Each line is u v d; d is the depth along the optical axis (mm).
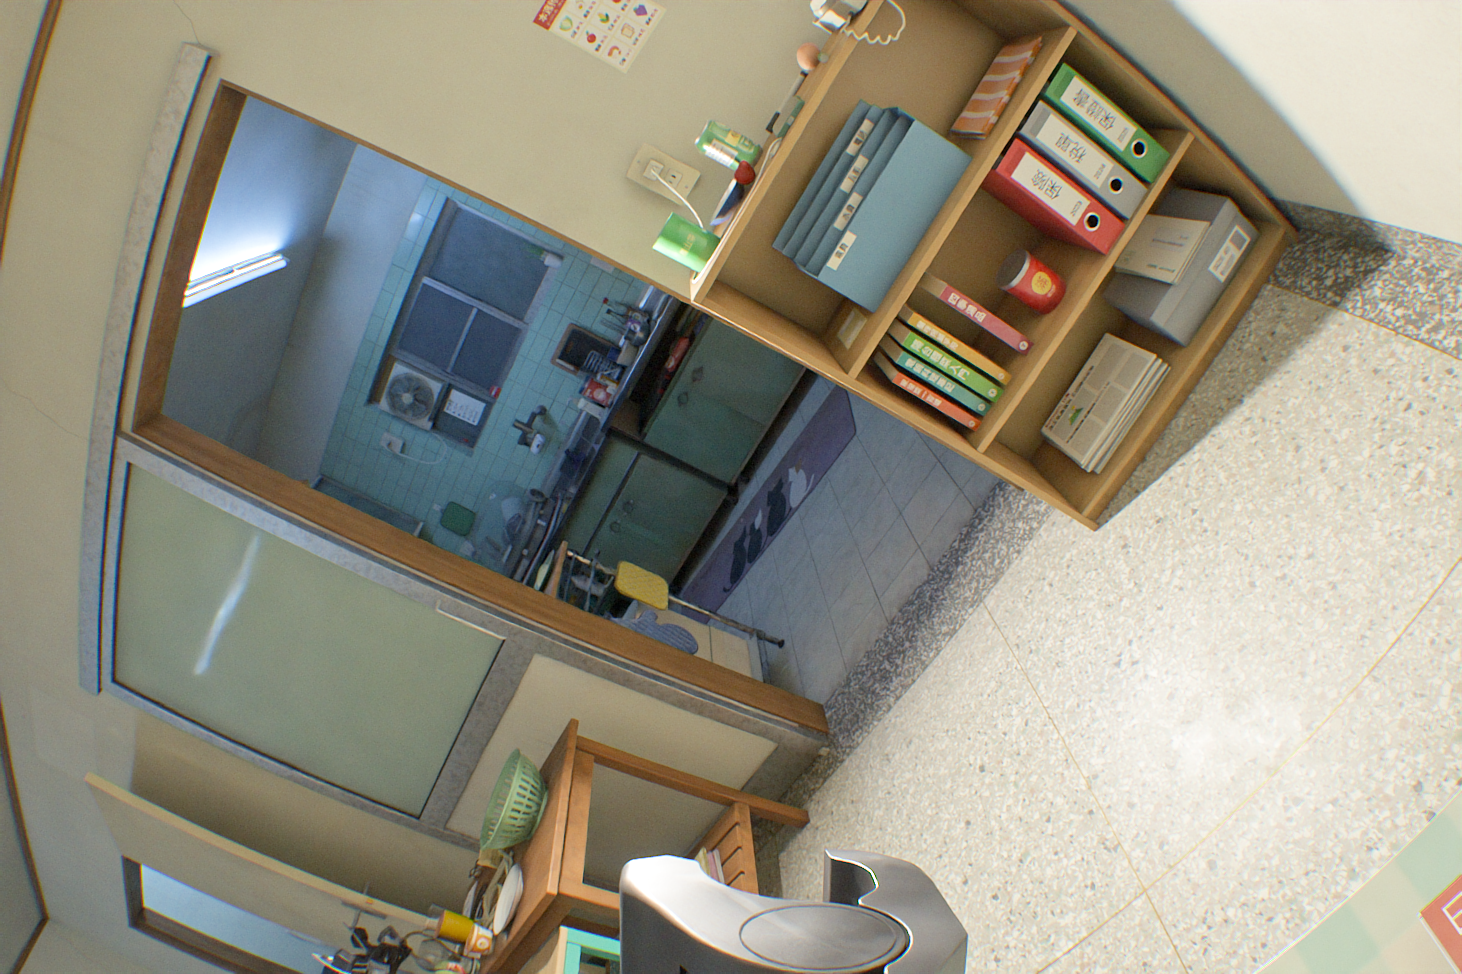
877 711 1923
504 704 1909
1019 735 1421
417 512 4294
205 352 2807
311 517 1675
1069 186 1166
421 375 3947
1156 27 910
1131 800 1103
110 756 2033
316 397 3919
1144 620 1257
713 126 1259
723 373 3505
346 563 1683
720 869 1768
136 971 2719
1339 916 220
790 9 1254
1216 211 1225
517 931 1412
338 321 3735
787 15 1259
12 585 1701
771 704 2061
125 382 1460
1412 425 874
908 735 1755
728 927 165
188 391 2799
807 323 1522
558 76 1286
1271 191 1163
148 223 1261
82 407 1486
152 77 1173
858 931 161
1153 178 1161
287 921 2326
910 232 1238
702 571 3874
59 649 1817
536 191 1385
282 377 3846
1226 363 1300
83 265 1333
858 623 2225
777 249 1363
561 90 1299
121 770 2066
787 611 2724
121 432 1500
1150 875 997
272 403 3910
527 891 1472
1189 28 847
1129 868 1039
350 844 2242
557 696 1919
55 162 1213
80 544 1658
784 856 1983
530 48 1256
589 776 1713
